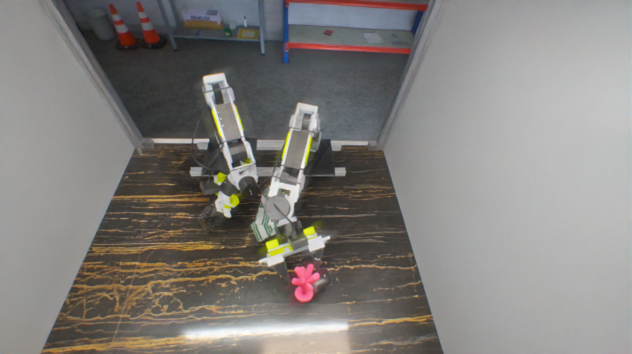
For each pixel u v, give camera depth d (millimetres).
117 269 922
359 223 1104
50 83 801
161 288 896
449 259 817
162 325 833
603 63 421
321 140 1328
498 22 629
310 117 868
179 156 1242
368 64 3546
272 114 2791
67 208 863
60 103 836
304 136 797
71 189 879
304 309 892
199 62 3263
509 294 598
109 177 1069
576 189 460
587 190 444
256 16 3474
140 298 873
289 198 711
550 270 506
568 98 473
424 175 964
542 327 521
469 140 728
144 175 1163
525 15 558
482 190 680
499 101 626
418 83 1007
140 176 1159
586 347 445
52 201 808
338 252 1022
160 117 2633
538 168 530
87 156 950
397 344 852
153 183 1142
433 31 894
